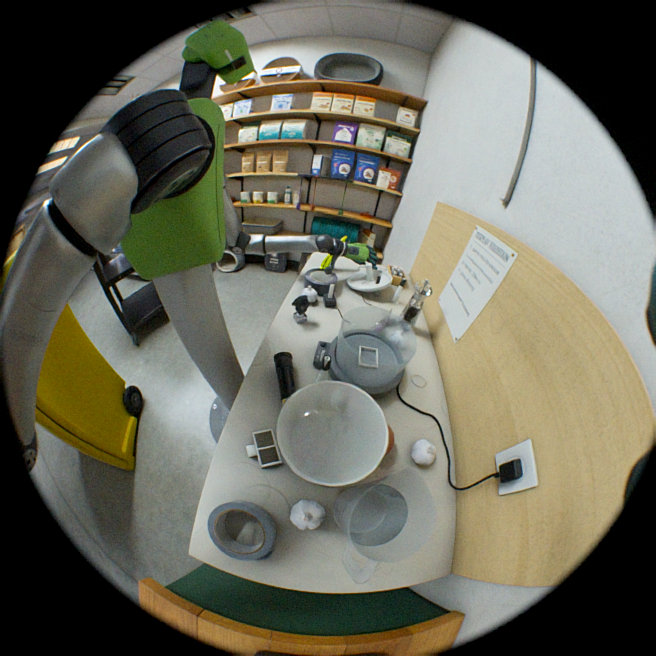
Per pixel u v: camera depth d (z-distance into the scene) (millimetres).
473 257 427
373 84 670
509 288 292
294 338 518
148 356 1115
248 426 333
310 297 605
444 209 606
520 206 244
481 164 351
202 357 460
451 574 125
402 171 1409
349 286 731
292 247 648
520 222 256
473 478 252
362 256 699
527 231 240
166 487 570
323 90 777
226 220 496
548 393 164
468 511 211
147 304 1252
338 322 592
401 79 619
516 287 271
